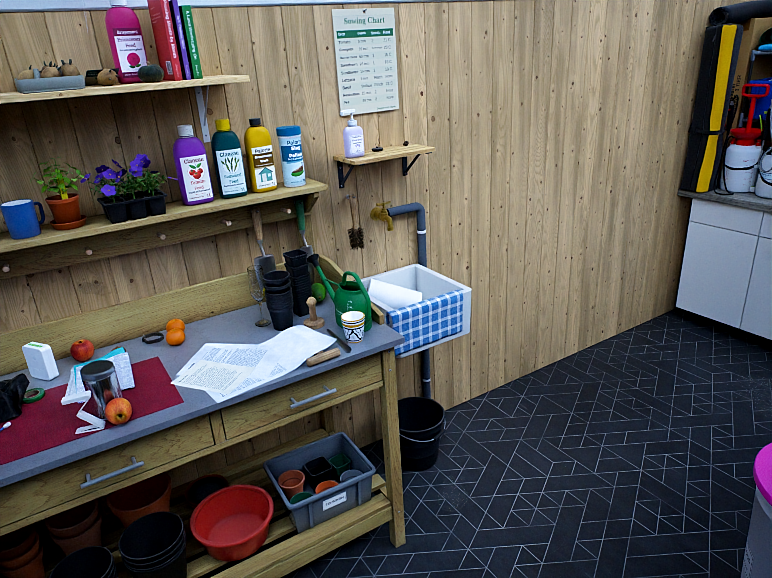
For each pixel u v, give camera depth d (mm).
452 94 2519
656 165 3456
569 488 2543
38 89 1535
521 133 2802
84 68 1768
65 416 1609
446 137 2572
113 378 1570
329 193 2346
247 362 1831
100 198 1849
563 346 3517
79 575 1834
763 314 3416
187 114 1965
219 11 1920
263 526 1983
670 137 3444
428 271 2580
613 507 2428
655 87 3229
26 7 1642
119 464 1576
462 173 2684
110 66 1803
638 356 3530
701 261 3658
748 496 2440
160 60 1820
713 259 3589
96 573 1856
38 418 1608
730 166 3457
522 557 2222
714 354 3500
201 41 1919
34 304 1896
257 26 1999
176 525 1943
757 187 3369
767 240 3291
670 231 3754
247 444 2509
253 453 2542
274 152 2170
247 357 1861
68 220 1757
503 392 3259
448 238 2760
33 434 1540
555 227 3144
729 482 2520
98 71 1666
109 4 1745
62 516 2039
